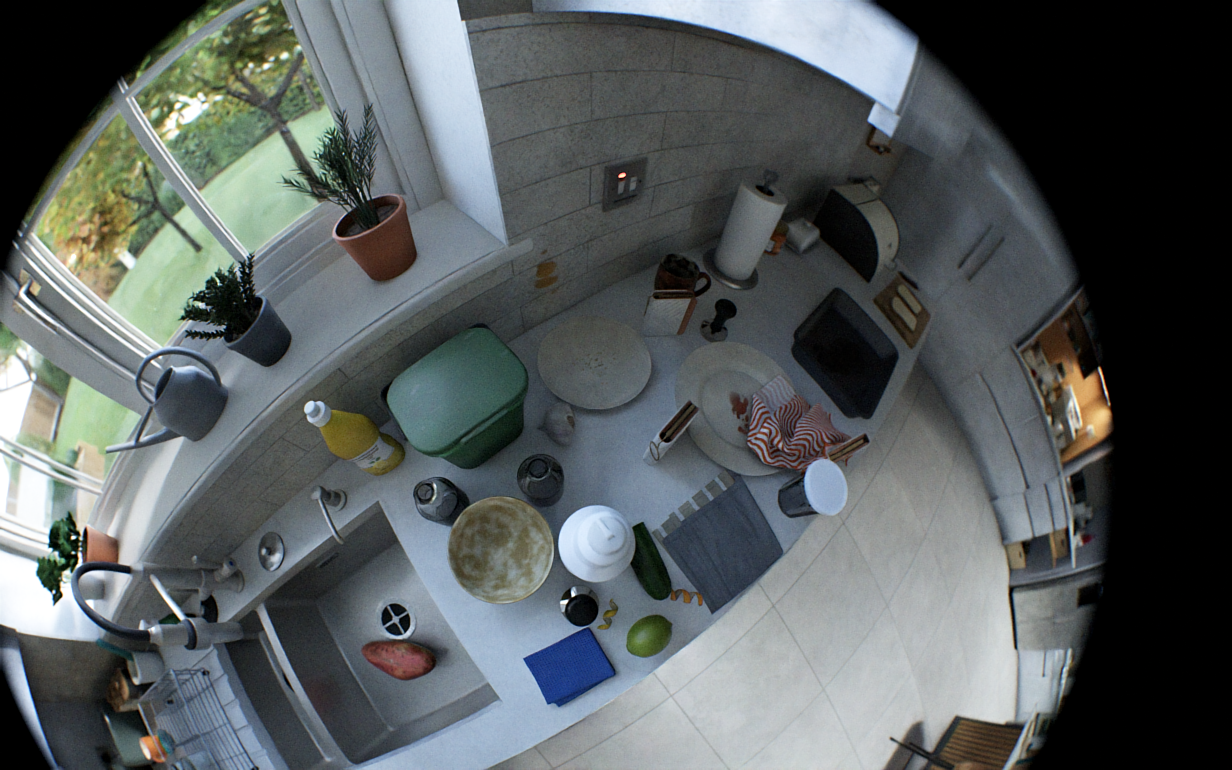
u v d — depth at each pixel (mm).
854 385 562
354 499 571
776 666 1173
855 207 522
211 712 447
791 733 1052
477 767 428
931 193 642
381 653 637
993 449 1024
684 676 1214
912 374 1508
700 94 287
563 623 492
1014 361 617
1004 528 1005
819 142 457
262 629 667
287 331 415
